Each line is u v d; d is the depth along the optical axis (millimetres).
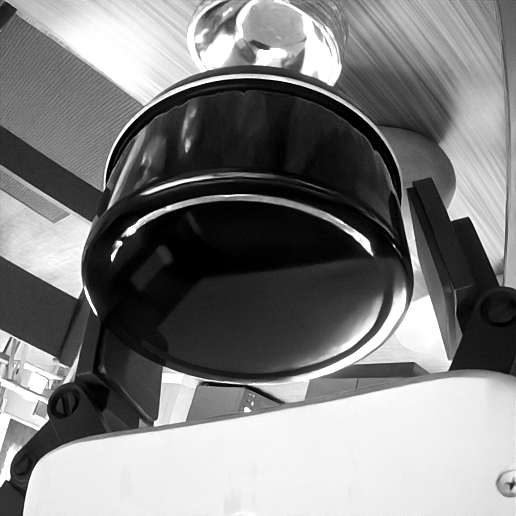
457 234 124
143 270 115
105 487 85
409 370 2883
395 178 134
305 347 135
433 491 67
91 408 118
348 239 105
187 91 117
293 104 111
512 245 157
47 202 2311
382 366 3035
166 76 317
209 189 96
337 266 111
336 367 141
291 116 107
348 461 75
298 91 115
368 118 128
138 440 90
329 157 102
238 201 99
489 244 381
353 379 3089
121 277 117
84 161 1904
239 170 94
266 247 108
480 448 69
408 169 266
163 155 102
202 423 89
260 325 129
